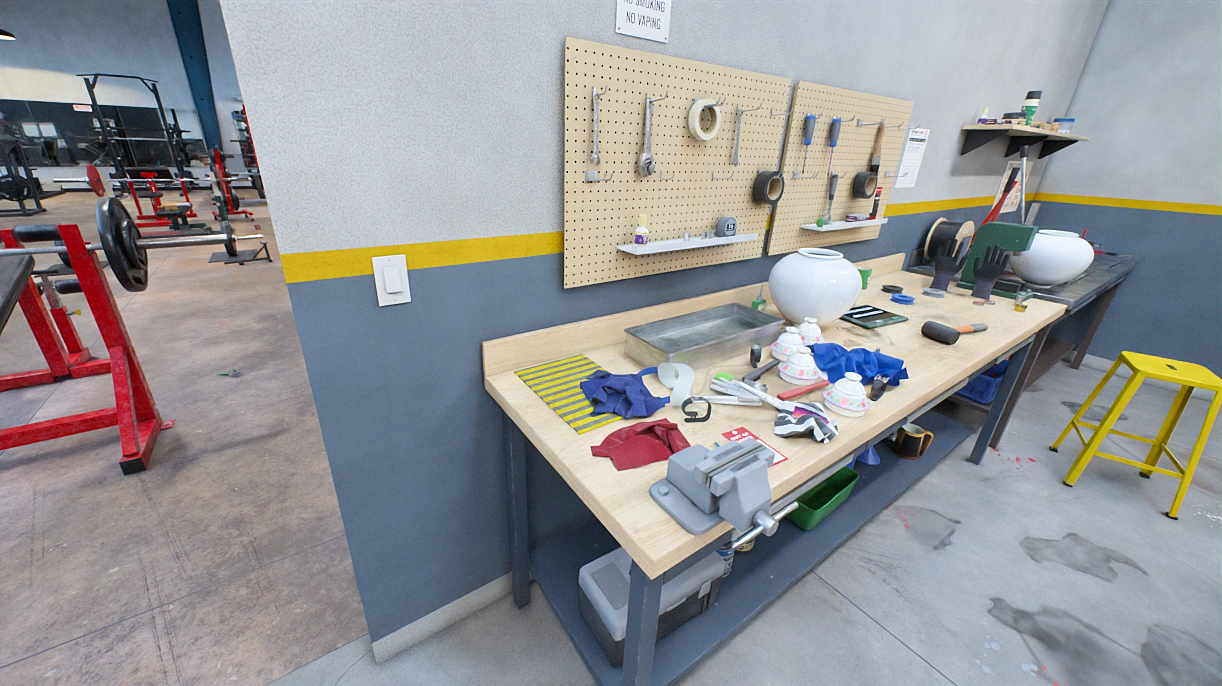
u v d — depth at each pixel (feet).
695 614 4.408
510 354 4.096
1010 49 8.125
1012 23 7.830
